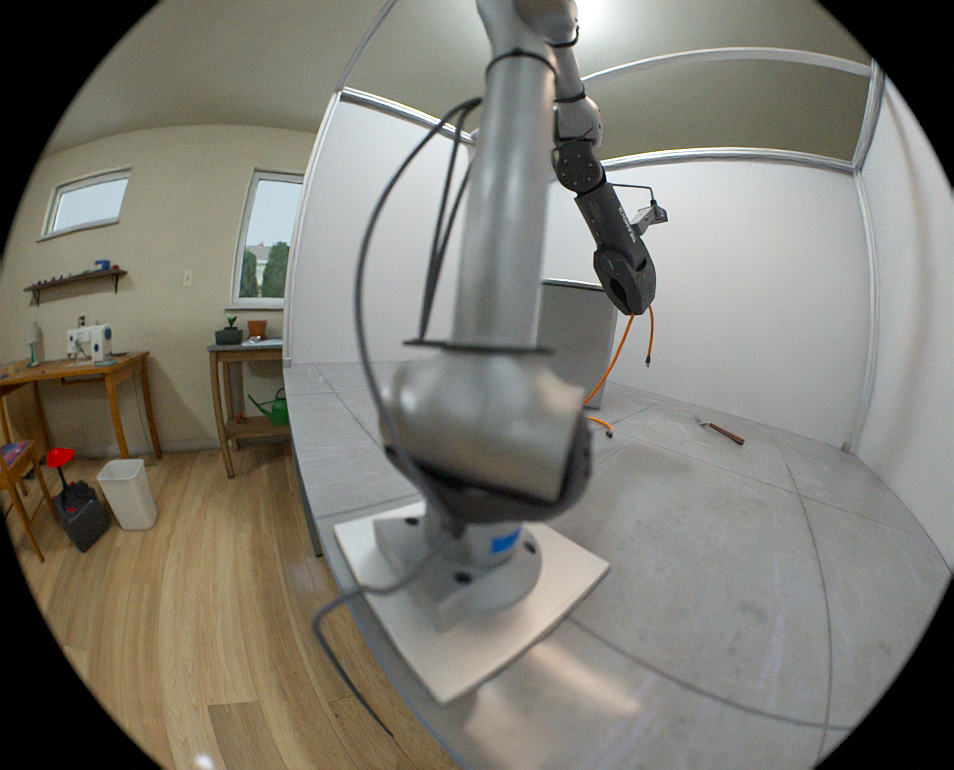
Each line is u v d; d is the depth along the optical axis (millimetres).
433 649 107
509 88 103
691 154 708
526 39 91
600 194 327
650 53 548
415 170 898
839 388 444
